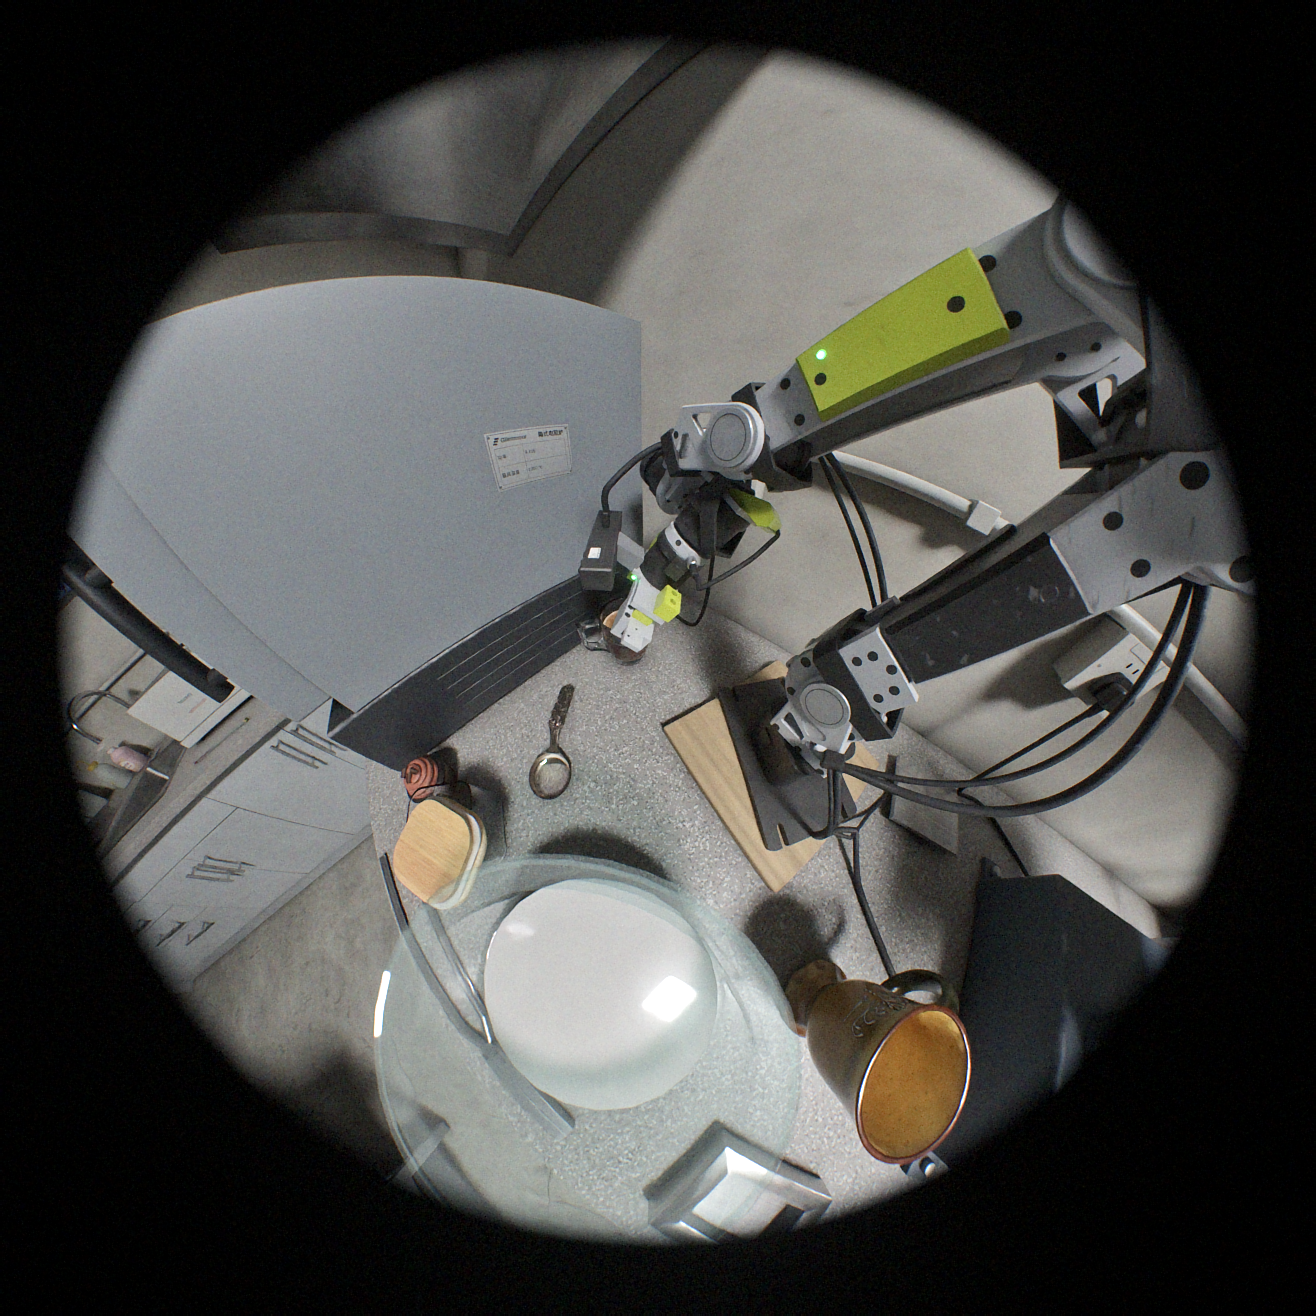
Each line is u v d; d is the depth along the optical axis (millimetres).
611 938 103
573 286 196
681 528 212
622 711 319
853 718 126
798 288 96
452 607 196
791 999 76
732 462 129
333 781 382
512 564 230
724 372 209
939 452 118
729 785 233
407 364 66
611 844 201
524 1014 53
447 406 104
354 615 119
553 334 117
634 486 299
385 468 96
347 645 120
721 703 306
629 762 269
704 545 206
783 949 116
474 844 130
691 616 466
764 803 208
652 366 254
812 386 70
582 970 84
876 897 130
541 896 120
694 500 187
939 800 83
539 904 116
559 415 174
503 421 143
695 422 138
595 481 251
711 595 468
